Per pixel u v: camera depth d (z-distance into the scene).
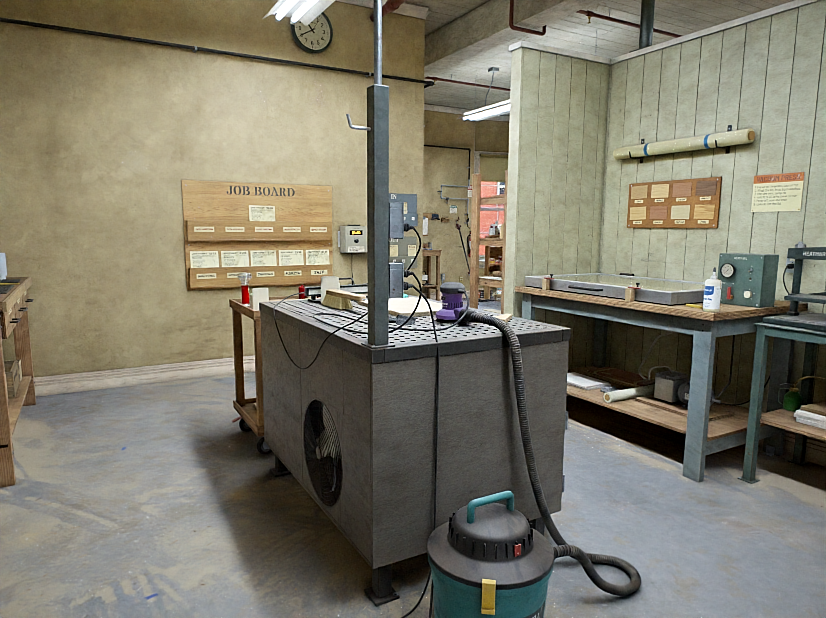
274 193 4.822
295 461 2.465
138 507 2.529
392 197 5.367
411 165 5.423
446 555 1.583
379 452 1.778
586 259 4.202
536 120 3.814
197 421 3.655
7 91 3.875
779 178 3.128
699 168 3.532
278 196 4.842
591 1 4.304
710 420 3.042
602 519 2.447
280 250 4.909
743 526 2.393
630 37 6.016
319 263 5.086
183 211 4.497
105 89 4.147
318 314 2.396
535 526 2.210
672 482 2.809
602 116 4.094
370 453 1.779
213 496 2.637
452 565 1.545
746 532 2.348
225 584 1.987
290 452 2.520
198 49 4.344
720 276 2.988
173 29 4.308
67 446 3.227
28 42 3.895
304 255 5.020
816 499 2.639
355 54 5.016
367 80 5.101
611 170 4.114
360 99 5.093
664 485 2.776
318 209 5.026
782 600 1.918
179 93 4.384
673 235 3.717
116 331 4.390
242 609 1.858
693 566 2.109
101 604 1.878
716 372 3.524
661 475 2.889
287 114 4.800
